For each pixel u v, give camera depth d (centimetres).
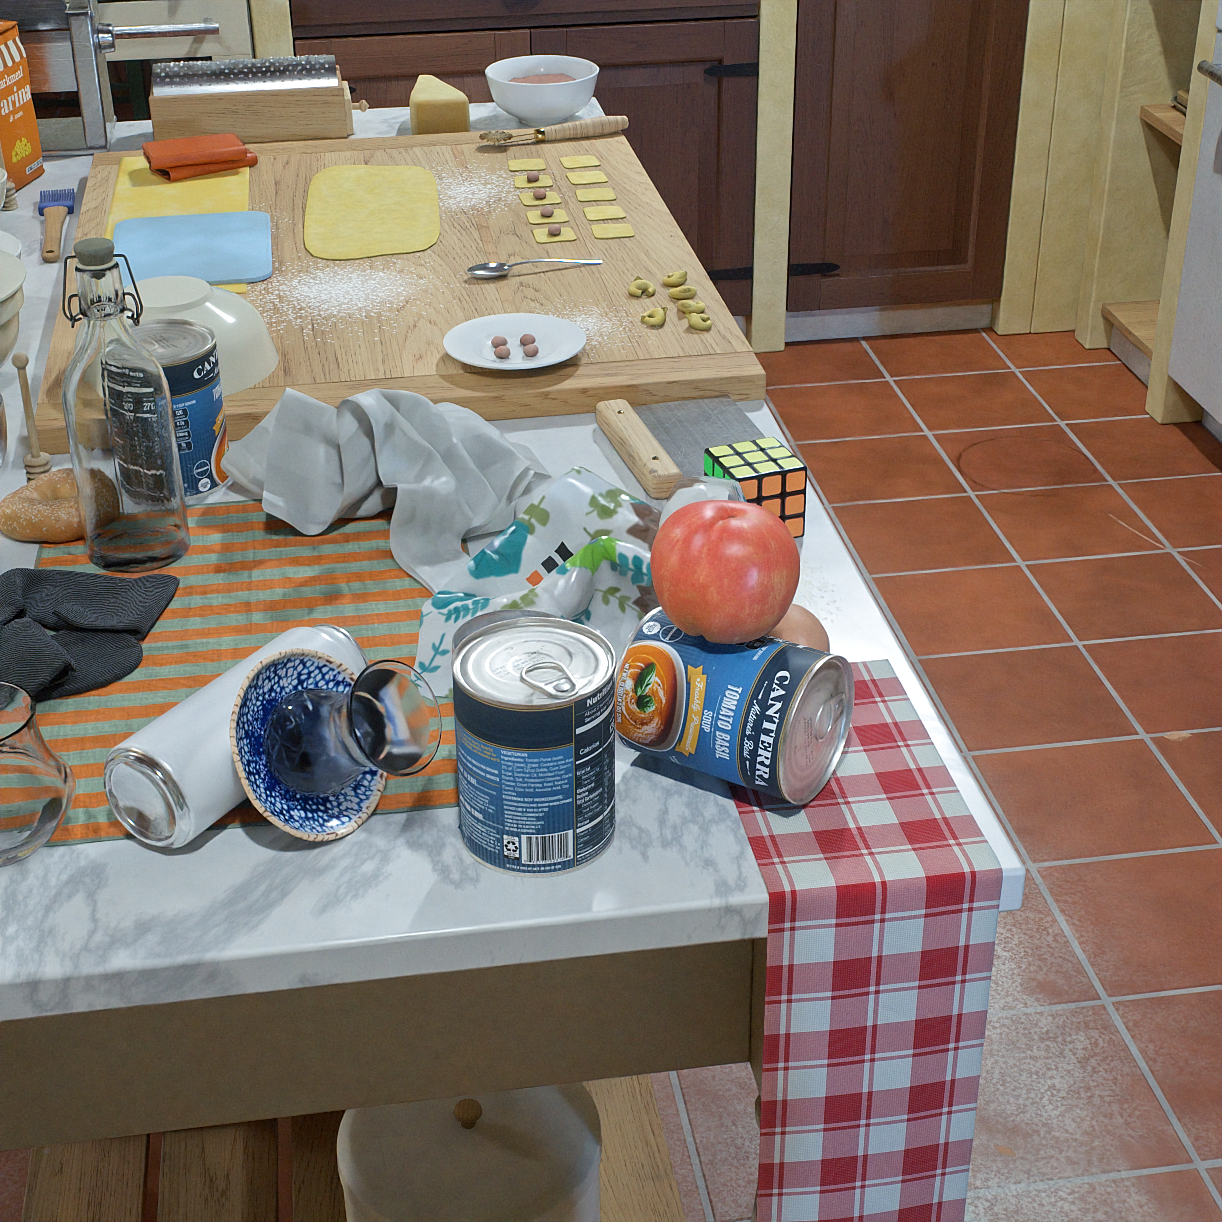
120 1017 111.4
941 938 106.8
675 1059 119.6
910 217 384.0
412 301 174.9
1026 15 367.4
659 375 159.5
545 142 217.5
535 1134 145.6
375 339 167.1
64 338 168.1
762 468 136.4
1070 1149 203.8
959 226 386.8
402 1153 144.1
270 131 223.9
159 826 107.3
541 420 157.9
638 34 358.0
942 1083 112.4
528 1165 143.0
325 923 102.4
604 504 131.9
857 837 108.2
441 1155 143.7
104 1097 114.1
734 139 370.5
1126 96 367.3
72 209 204.6
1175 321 349.2
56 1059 112.2
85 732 118.4
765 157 373.2
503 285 178.2
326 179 205.9
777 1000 107.4
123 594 131.6
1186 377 346.7
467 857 107.2
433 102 224.3
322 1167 176.6
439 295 176.2
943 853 106.5
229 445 154.4
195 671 124.4
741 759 107.6
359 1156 144.3
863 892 104.4
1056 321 400.0
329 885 105.2
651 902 103.6
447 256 185.2
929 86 371.4
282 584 134.3
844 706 112.1
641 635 111.2
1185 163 340.2
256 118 222.9
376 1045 115.4
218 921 102.6
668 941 104.3
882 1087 111.6
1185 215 342.0
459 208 197.7
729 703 107.4
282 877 105.8
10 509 139.7
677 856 107.0
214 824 110.0
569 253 185.5
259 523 142.3
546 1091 149.7
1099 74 375.3
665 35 358.8
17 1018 100.2
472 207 197.9
